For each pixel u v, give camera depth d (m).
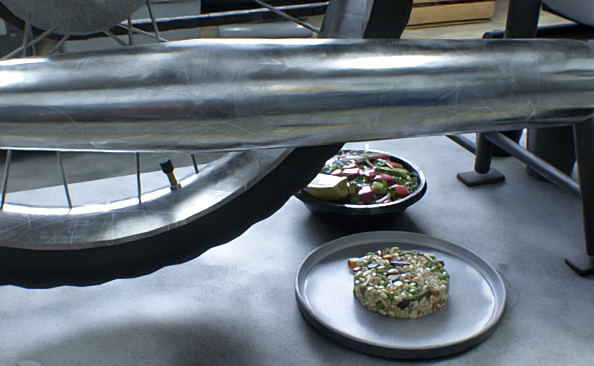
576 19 0.897
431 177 1.103
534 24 0.855
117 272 0.776
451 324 0.783
